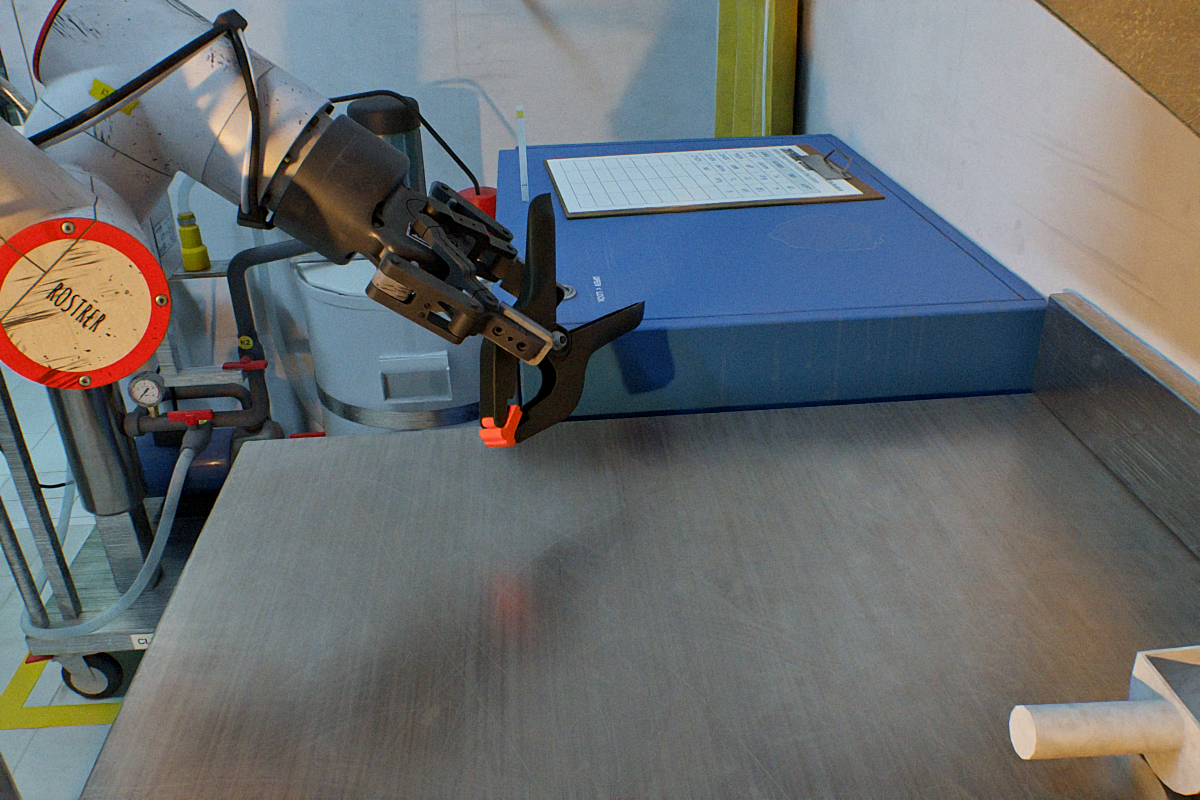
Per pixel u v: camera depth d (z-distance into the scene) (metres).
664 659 0.489
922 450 0.662
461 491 0.630
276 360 1.983
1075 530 0.576
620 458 0.662
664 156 1.130
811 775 0.422
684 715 0.455
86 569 1.706
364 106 1.449
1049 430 0.681
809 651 0.491
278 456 0.674
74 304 0.426
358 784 0.423
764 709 0.457
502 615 0.522
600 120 1.819
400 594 0.539
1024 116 0.759
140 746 0.443
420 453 0.674
